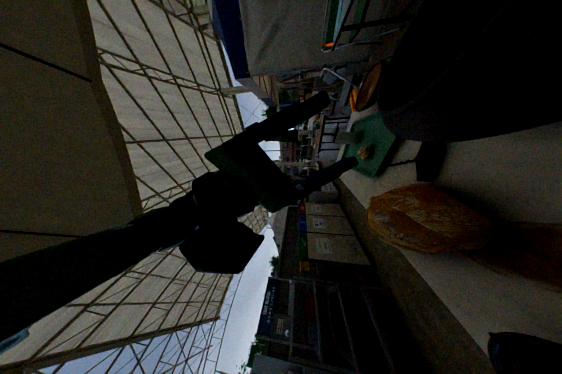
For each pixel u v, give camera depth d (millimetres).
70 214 665
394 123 147
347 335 881
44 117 576
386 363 785
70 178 645
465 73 82
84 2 587
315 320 988
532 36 61
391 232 216
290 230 2577
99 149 711
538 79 67
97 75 661
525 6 59
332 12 1222
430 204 182
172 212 84
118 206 801
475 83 81
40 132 570
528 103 76
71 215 668
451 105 95
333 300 1206
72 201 661
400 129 145
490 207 159
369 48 1620
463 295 179
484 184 165
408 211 197
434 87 93
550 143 123
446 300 199
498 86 76
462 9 122
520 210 137
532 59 64
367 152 413
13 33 513
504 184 149
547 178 123
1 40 500
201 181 73
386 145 350
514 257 139
